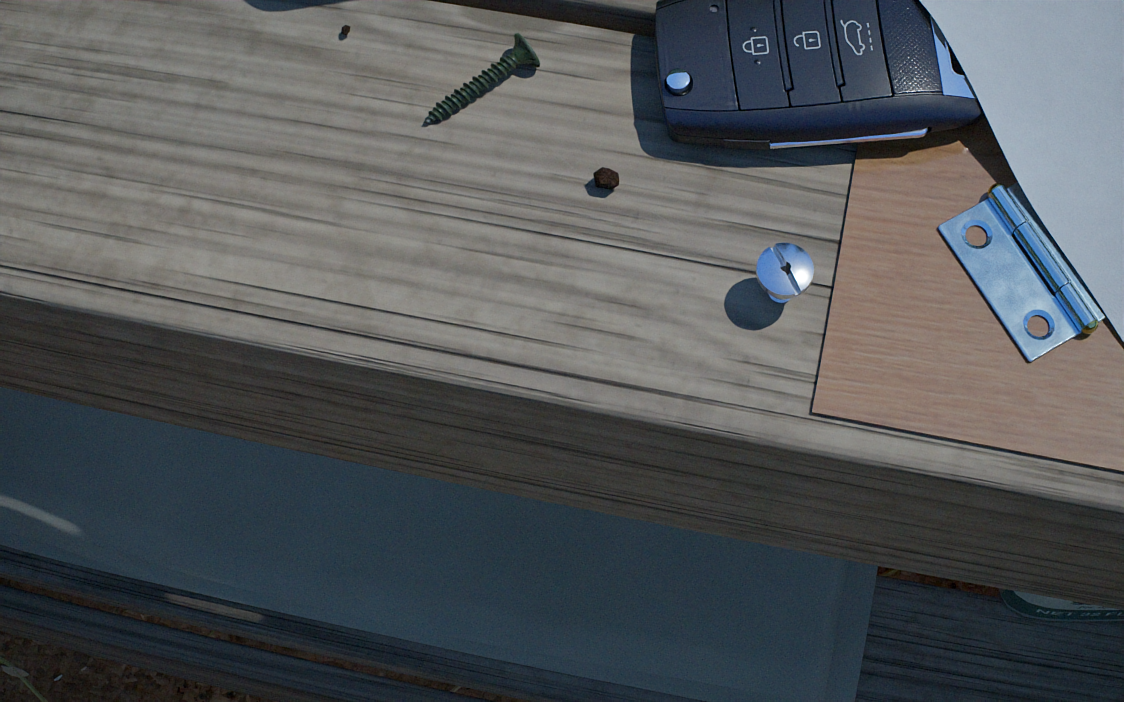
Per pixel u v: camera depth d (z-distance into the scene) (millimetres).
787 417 404
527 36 443
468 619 951
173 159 434
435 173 429
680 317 413
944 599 964
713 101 418
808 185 425
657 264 419
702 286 416
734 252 419
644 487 477
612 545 954
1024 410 400
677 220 422
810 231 420
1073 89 429
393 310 417
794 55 419
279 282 421
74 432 961
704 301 415
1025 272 411
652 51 440
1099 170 420
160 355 463
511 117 434
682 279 417
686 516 494
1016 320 407
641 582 944
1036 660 948
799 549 500
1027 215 417
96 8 452
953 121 417
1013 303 409
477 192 427
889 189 422
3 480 945
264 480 982
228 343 419
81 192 432
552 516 966
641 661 929
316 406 474
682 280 417
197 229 427
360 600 959
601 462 465
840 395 403
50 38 449
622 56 439
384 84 439
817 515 467
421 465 504
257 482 982
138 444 973
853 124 414
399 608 957
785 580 939
